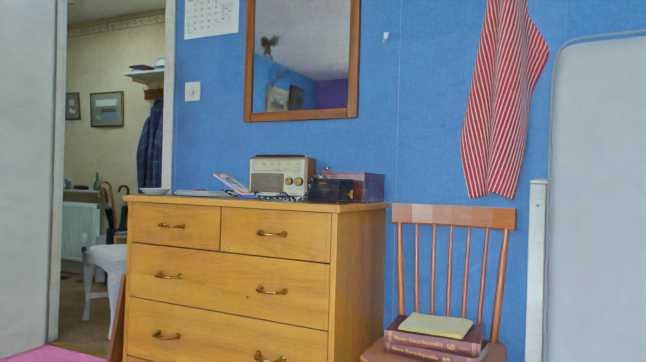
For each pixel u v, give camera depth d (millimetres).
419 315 1425
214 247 1512
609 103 1322
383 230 1687
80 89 4565
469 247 1526
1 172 2347
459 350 1239
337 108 1808
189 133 2154
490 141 1466
